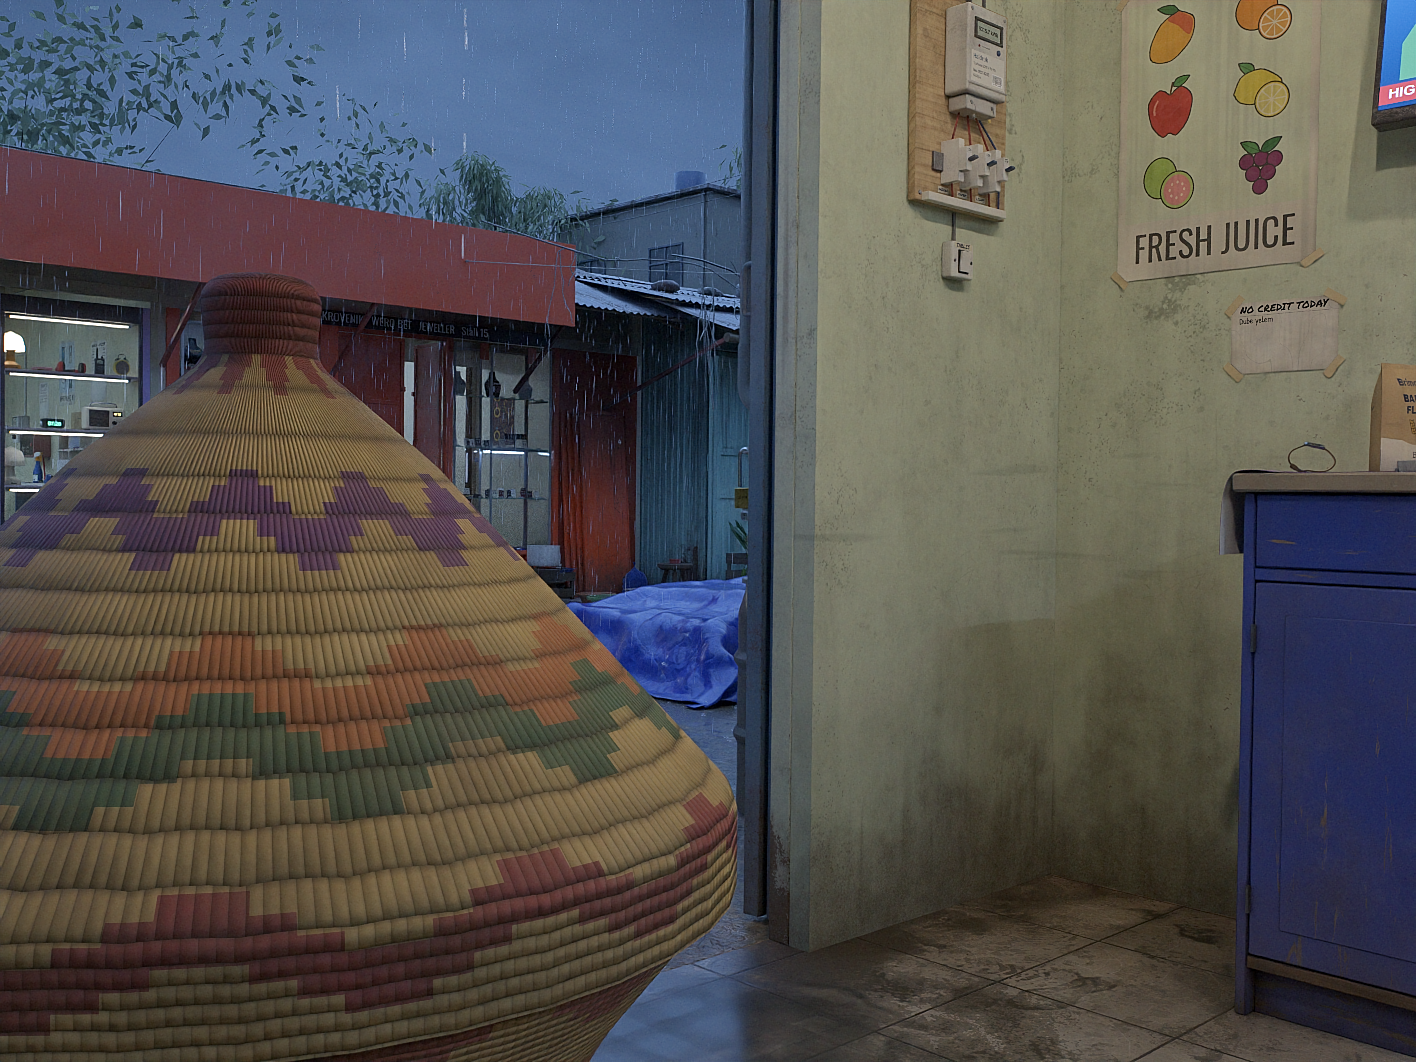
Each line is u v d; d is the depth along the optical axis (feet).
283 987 1.764
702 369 37.307
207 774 1.890
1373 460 8.014
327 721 1.992
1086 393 9.809
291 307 2.524
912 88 8.661
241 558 2.147
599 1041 2.385
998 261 9.416
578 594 33.494
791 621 8.322
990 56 8.849
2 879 1.769
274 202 28.883
